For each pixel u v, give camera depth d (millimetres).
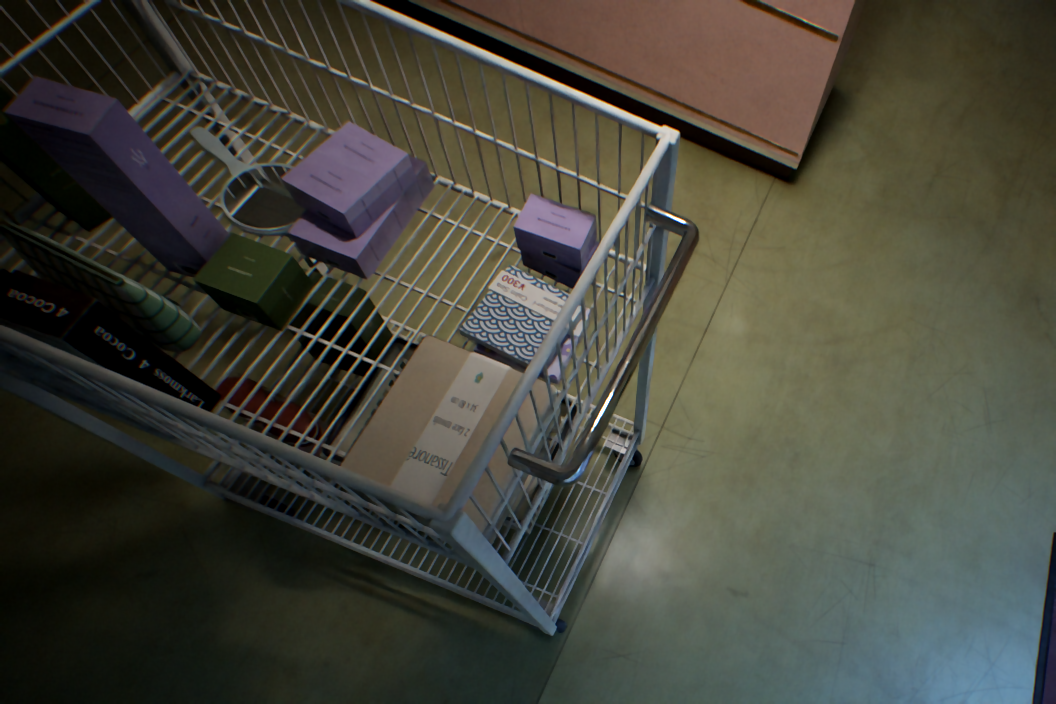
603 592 1190
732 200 1596
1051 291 1673
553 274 687
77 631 1023
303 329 627
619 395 479
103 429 786
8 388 666
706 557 1249
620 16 1376
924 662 1248
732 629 1206
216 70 1467
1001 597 1328
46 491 1089
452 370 575
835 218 1634
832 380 1451
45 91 465
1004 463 1451
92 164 490
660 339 1412
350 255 626
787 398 1413
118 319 465
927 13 2022
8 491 1079
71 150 479
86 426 764
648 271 692
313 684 1054
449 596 1140
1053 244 1739
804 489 1339
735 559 1258
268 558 1111
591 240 666
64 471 1105
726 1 1267
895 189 1710
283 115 719
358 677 1069
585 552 1095
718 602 1221
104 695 999
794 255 1566
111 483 1111
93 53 1426
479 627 1130
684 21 1335
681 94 1492
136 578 1065
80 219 611
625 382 483
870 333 1519
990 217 1735
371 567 1135
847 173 1701
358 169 621
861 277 1578
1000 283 1652
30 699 981
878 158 1742
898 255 1626
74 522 1079
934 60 1941
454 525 398
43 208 1273
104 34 1450
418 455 540
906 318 1555
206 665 1037
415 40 1606
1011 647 1291
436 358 576
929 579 1314
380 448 538
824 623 1242
